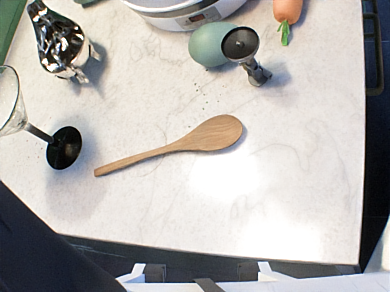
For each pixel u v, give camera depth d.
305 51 0.573
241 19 0.632
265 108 0.567
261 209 0.522
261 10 0.624
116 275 1.480
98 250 1.005
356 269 0.655
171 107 0.623
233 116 0.565
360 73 0.533
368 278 0.154
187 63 0.640
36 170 0.681
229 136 0.567
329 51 0.560
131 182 0.604
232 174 0.552
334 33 0.566
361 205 0.478
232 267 0.837
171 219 0.562
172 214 0.564
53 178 0.661
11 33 0.828
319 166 0.513
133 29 0.707
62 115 0.700
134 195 0.595
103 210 0.606
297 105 0.551
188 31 0.661
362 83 0.527
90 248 0.988
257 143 0.554
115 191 0.609
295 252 0.488
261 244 0.507
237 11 0.640
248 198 0.533
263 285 0.155
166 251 0.695
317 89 0.548
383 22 1.429
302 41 0.580
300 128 0.539
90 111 0.679
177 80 0.635
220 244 0.526
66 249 0.057
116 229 0.587
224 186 0.550
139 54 0.682
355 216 0.476
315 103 0.543
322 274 0.750
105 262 1.514
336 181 0.499
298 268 0.676
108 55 0.707
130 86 0.665
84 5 0.781
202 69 0.626
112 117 0.657
